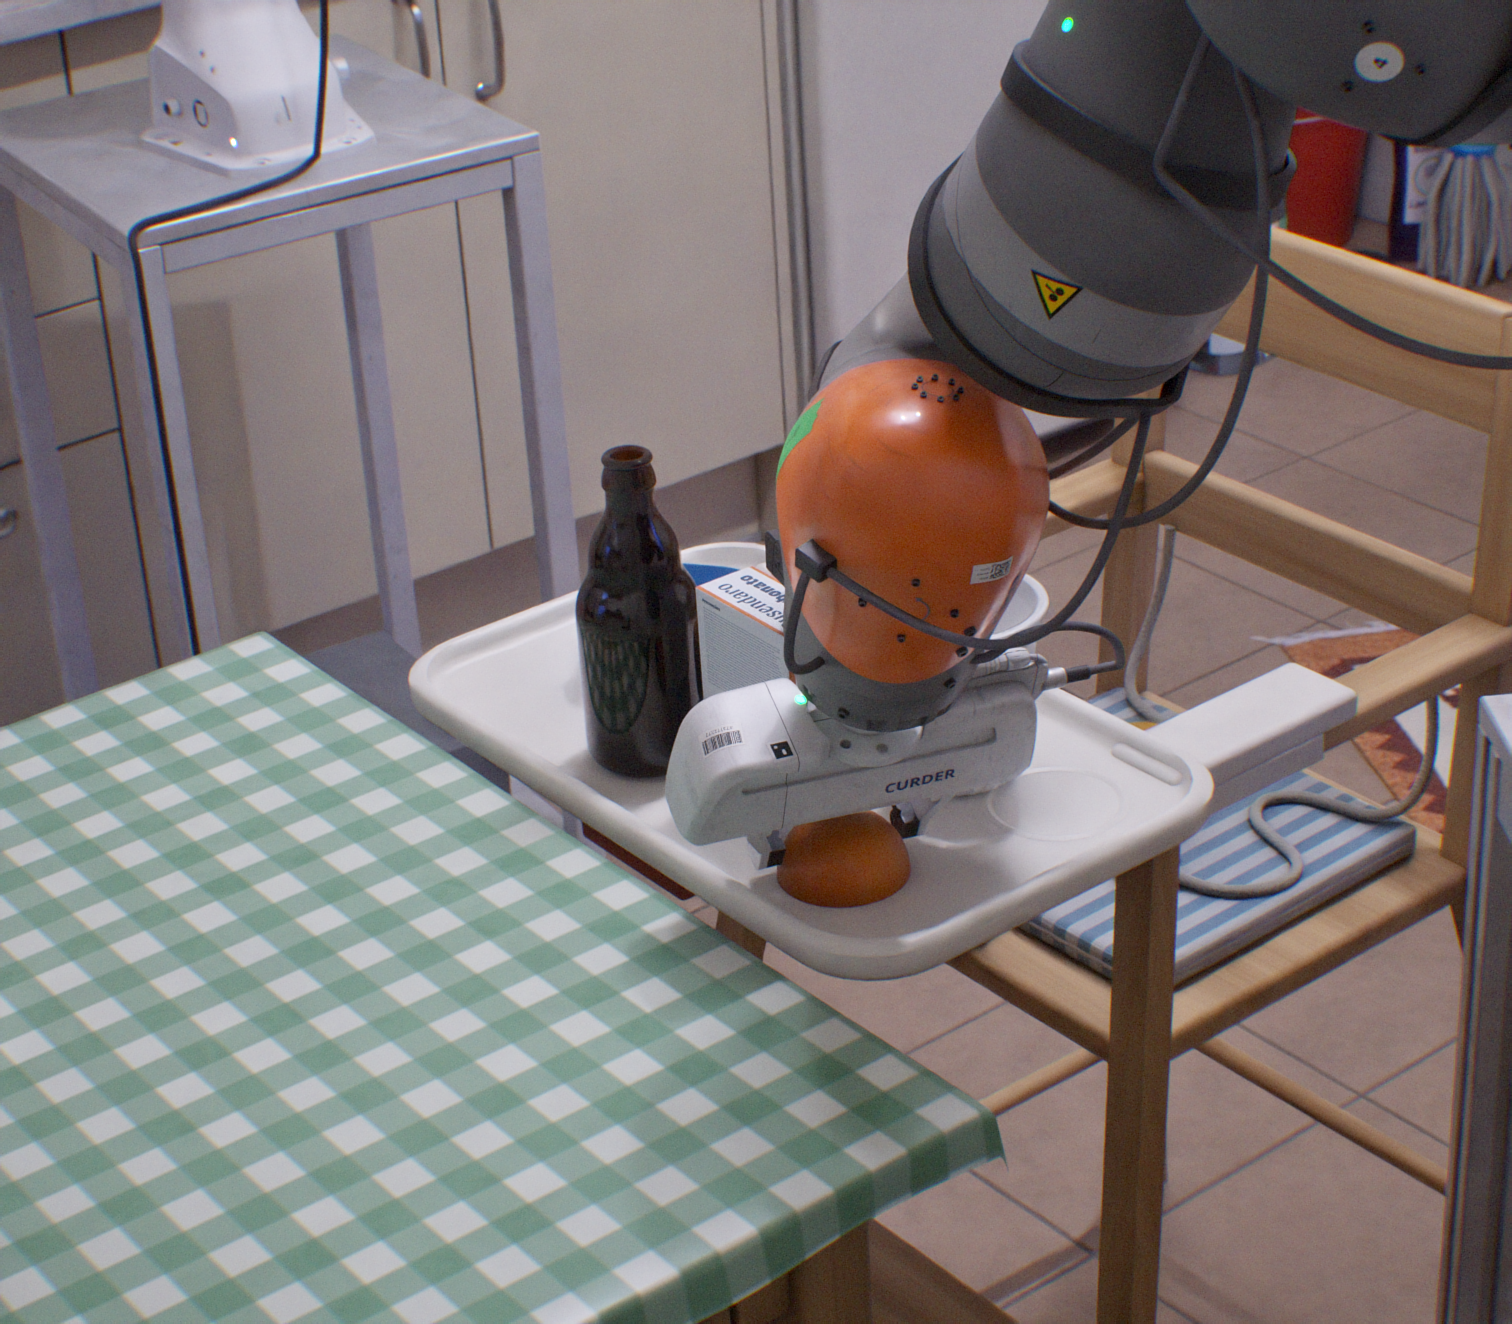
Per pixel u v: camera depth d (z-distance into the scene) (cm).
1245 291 202.6
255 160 252.5
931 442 139.2
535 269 262.2
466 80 322.3
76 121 268.9
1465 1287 179.6
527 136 256.9
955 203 131.9
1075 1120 270.1
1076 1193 260.7
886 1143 144.7
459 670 190.8
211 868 170.7
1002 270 129.7
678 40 338.0
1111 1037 181.5
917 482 139.0
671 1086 149.8
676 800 159.5
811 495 142.0
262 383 319.3
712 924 302.2
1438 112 115.1
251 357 317.4
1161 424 214.2
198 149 256.0
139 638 320.4
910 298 147.0
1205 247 127.1
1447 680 187.6
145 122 267.2
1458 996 283.4
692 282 351.0
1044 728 180.0
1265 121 127.6
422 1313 135.3
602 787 176.8
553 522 273.0
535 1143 146.2
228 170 251.2
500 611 358.2
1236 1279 249.2
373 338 300.1
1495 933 168.0
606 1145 145.8
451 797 176.3
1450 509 377.2
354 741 183.0
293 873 169.7
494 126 259.5
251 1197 143.5
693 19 338.2
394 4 313.5
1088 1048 186.4
